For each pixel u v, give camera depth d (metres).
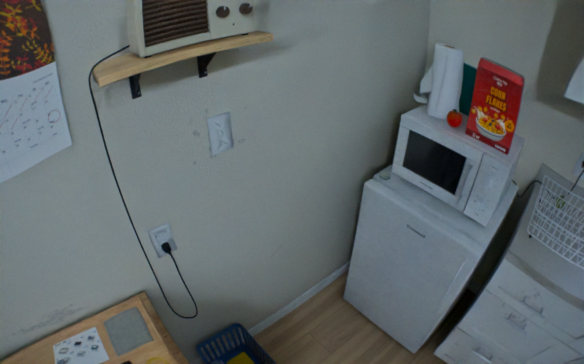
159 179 0.817
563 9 0.770
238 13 0.590
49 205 0.605
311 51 0.957
